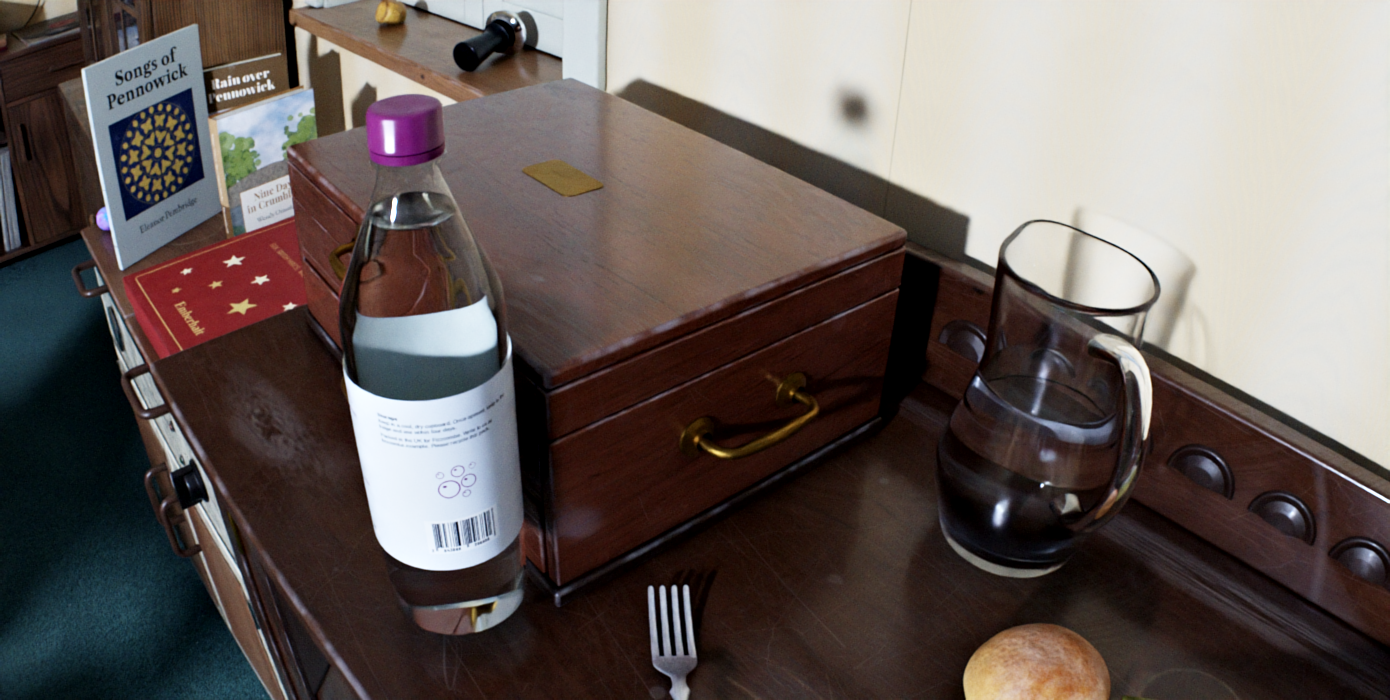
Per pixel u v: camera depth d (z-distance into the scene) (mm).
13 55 2278
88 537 1739
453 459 430
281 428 659
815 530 608
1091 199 645
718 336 536
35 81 2372
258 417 668
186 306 1023
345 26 1359
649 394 519
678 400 537
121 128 1140
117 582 1649
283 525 577
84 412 2087
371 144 378
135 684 1454
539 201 625
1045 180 668
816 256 579
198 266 1103
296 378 712
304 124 1268
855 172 797
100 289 1173
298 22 1464
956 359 721
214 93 1295
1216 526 592
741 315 543
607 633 528
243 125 1188
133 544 1743
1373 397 525
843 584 569
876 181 784
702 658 517
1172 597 560
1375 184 485
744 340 553
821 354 611
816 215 628
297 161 682
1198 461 589
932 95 715
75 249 2797
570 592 541
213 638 1574
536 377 472
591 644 520
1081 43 608
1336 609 534
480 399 425
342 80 1504
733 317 539
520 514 489
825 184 826
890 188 776
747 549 591
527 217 604
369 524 586
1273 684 494
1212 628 536
